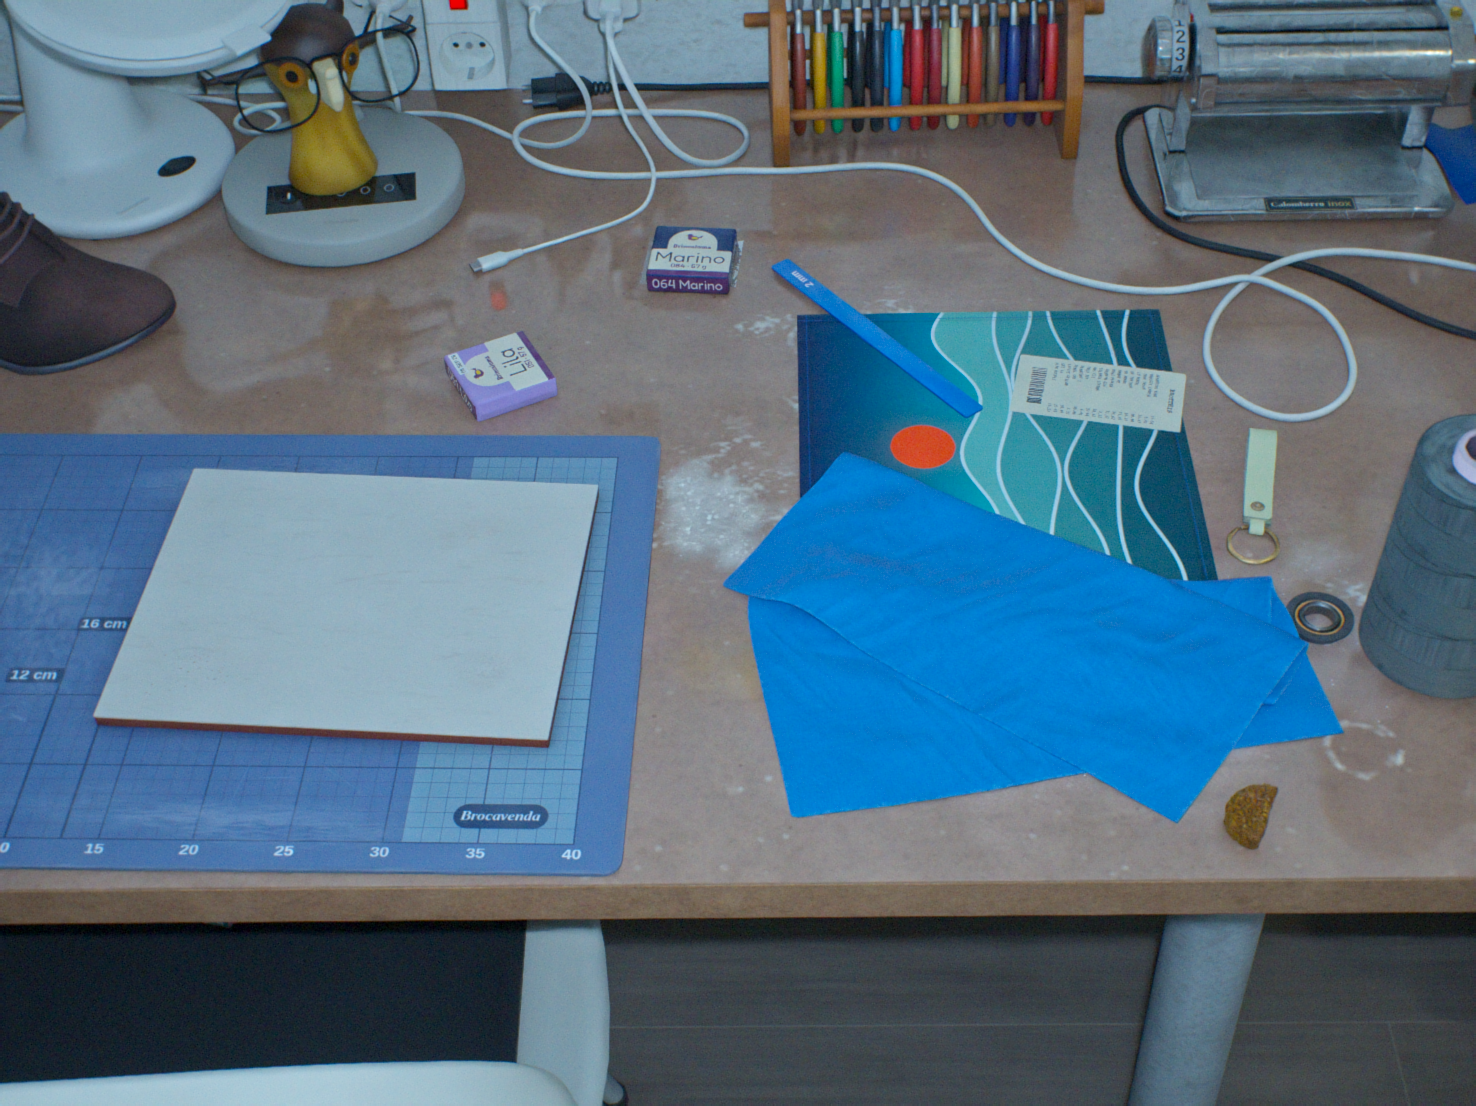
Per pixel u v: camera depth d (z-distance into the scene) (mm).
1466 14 1359
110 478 1262
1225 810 1054
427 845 1055
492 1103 925
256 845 1058
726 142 1511
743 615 1170
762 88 1558
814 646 1145
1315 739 1094
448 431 1290
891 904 1048
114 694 1125
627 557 1201
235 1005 1313
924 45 1499
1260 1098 1767
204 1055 1291
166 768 1096
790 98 1551
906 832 1057
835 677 1131
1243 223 1424
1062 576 1167
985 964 1871
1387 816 1057
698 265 1379
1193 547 1195
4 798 1085
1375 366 1311
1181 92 1424
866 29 1488
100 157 1471
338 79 1357
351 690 1122
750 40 1555
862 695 1122
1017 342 1333
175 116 1522
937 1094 1778
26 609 1184
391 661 1137
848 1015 1836
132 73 1255
